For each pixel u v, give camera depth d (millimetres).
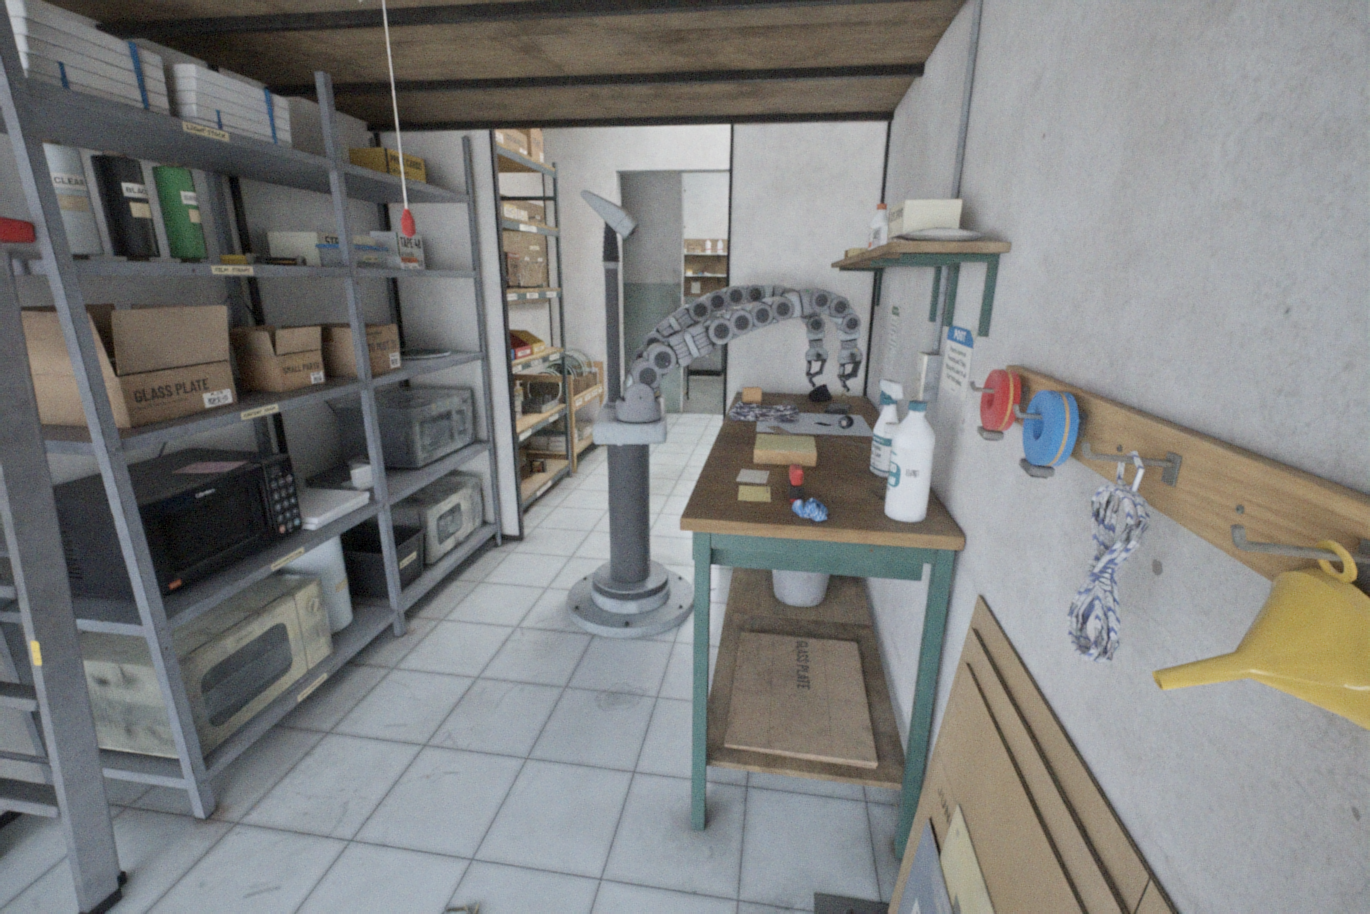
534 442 4342
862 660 1910
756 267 2642
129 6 1507
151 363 1419
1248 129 514
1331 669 359
